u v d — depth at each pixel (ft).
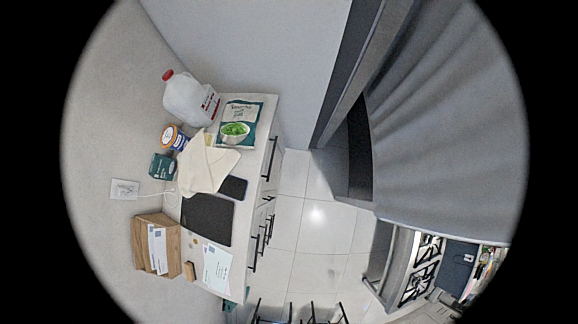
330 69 1.202
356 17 0.626
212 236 1.041
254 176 1.274
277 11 0.647
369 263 3.166
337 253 3.382
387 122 1.567
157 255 0.640
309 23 0.737
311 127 2.665
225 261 0.972
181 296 0.825
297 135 3.211
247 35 0.878
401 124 1.242
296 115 2.298
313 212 3.837
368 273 3.020
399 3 0.351
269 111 1.495
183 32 0.684
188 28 0.660
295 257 3.372
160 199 1.107
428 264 1.431
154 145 1.020
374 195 1.814
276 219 3.769
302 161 4.323
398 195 1.161
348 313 2.343
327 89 1.621
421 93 0.872
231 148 1.360
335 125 2.553
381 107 1.677
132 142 0.694
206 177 1.152
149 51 0.566
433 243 1.821
